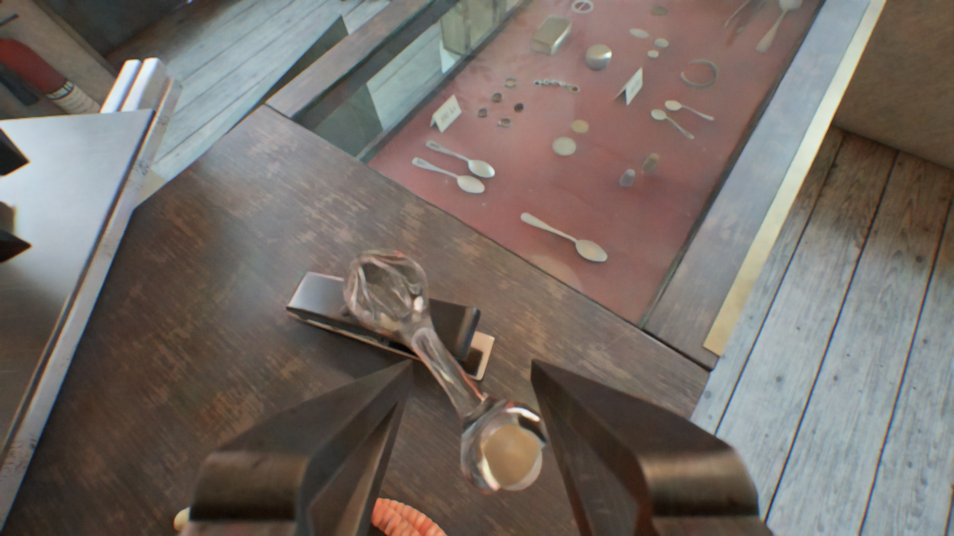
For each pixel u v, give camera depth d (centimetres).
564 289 32.3
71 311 32.5
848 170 140.4
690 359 29.4
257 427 7.8
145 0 200.3
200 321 33.1
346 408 9.0
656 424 7.8
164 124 43.3
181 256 36.1
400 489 26.6
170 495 27.4
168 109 44.0
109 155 36.1
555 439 11.4
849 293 120.6
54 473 28.5
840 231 130.1
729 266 32.2
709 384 111.6
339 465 7.9
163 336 32.7
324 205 37.7
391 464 27.4
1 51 140.9
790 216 133.7
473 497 26.2
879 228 129.6
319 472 7.0
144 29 207.4
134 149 36.2
